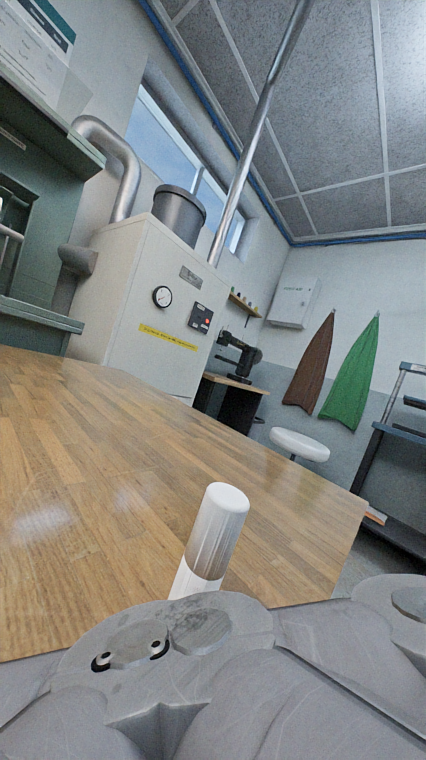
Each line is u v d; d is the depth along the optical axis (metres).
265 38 1.106
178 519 0.187
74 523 0.151
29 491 0.165
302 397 2.157
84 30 0.964
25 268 0.987
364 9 0.929
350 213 1.952
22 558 0.120
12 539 0.128
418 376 1.713
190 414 0.549
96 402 0.407
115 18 1.020
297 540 0.211
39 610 0.101
